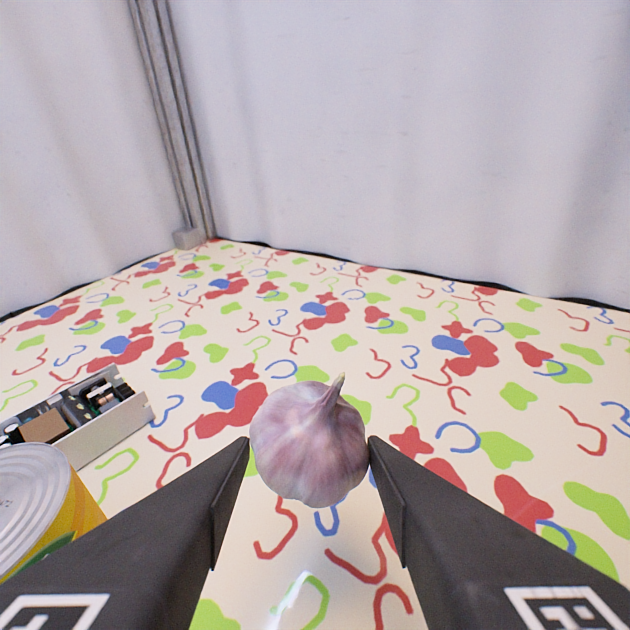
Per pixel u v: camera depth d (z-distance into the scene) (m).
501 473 0.252
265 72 0.529
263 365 0.373
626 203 0.386
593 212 0.401
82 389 0.315
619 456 0.258
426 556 0.087
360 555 0.212
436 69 0.418
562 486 0.241
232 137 0.626
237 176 0.660
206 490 0.113
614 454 0.259
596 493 0.235
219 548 0.111
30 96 0.464
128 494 0.255
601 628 0.062
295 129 0.553
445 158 0.454
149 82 0.592
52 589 0.071
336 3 0.434
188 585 0.085
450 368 0.351
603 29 0.325
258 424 0.153
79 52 0.508
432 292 0.489
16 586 0.072
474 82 0.399
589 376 0.330
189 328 0.445
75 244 0.556
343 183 0.545
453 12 0.383
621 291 0.421
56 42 0.484
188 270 0.609
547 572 0.075
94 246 0.575
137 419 0.301
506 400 0.311
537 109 0.388
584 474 0.247
